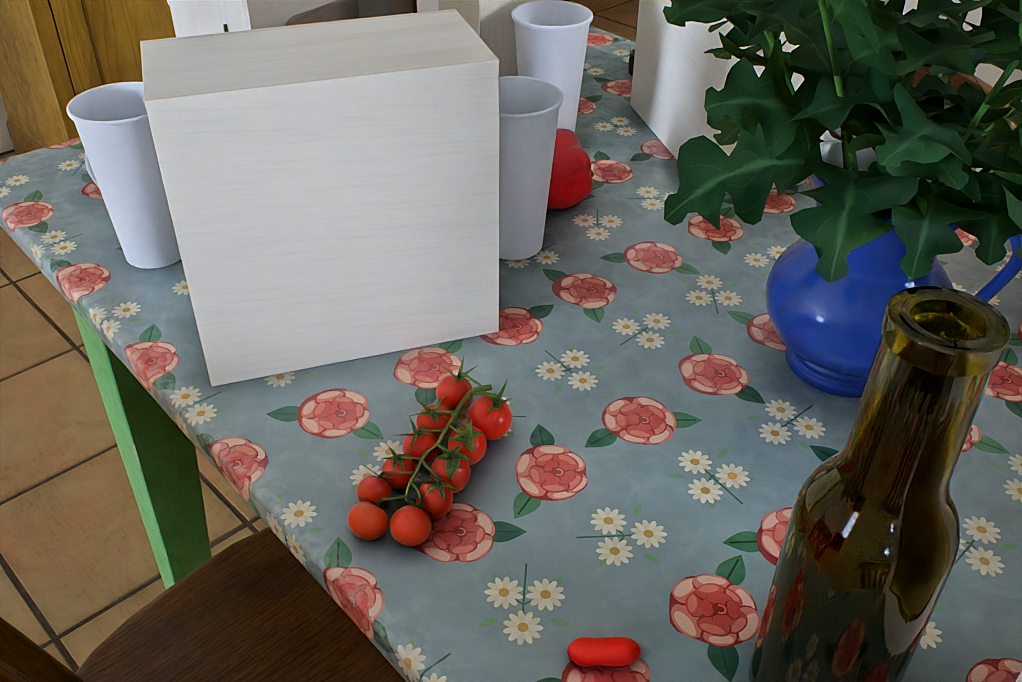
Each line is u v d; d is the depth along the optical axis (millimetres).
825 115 602
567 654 594
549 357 829
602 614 618
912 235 605
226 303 752
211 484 1752
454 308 826
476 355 830
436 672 583
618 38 1443
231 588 987
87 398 1934
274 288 757
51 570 1590
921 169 567
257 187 703
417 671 586
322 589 989
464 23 765
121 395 1119
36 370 2003
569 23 1096
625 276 930
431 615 616
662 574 644
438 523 678
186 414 768
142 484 1227
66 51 2301
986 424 766
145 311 877
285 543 692
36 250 960
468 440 703
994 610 623
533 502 695
